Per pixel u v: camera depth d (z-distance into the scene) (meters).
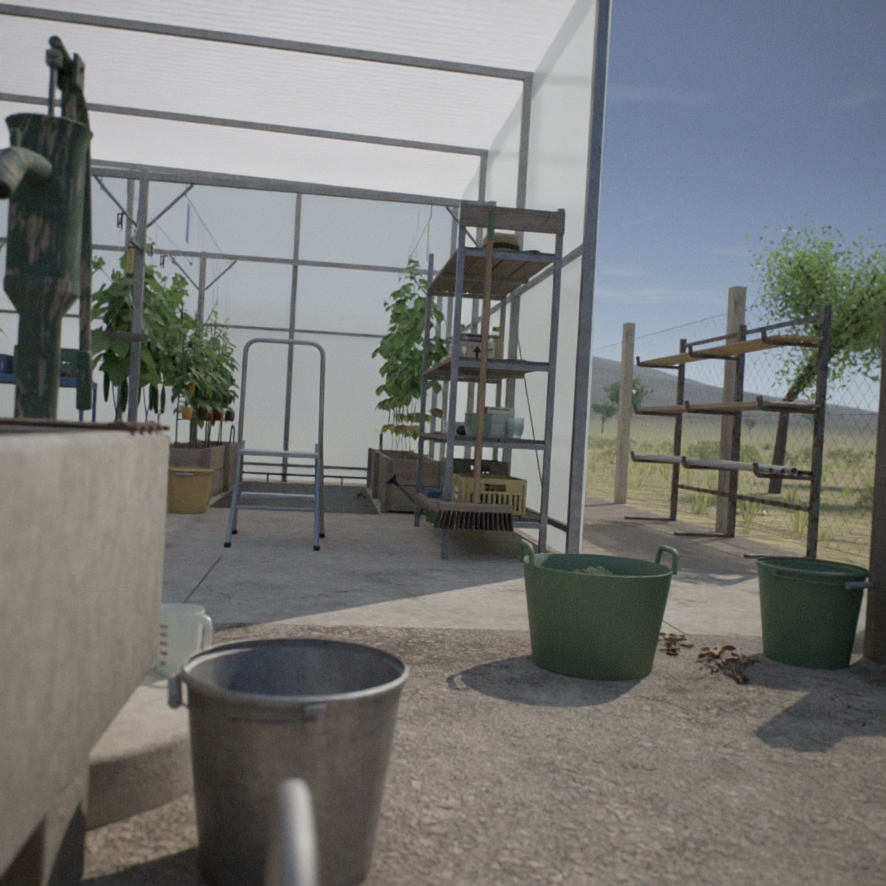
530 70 5.504
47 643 0.809
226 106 6.590
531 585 2.224
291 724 1.034
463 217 3.957
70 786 1.023
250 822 1.052
